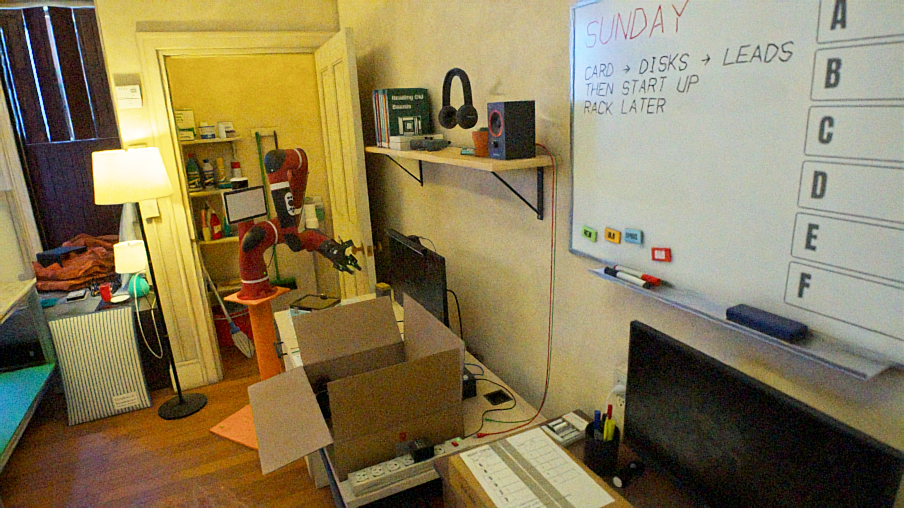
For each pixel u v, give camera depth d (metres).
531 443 1.169
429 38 1.965
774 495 0.759
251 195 2.502
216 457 2.514
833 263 0.759
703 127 0.931
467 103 1.531
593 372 1.374
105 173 2.430
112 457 2.530
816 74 0.735
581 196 1.284
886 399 0.725
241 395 3.092
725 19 0.852
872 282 0.712
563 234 1.397
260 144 3.845
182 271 3.016
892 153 0.662
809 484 0.702
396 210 2.672
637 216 1.121
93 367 2.843
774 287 0.854
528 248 1.571
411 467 1.261
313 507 2.161
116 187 2.439
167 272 2.999
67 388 2.810
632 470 1.064
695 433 0.899
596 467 1.148
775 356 0.883
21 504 2.199
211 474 2.389
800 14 0.739
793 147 0.786
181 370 3.146
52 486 2.319
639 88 1.054
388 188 2.735
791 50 0.761
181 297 3.066
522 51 1.426
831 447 0.665
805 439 0.700
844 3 0.682
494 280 1.808
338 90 2.622
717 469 0.861
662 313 1.114
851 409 0.774
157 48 2.700
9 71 4.129
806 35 0.737
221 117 3.682
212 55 2.876
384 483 1.238
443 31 1.847
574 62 1.222
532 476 1.061
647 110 1.044
